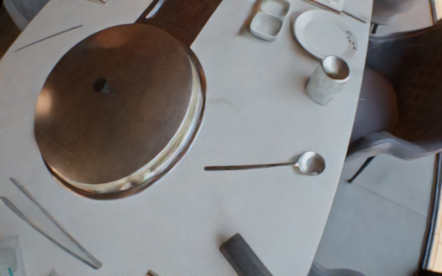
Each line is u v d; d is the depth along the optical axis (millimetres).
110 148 345
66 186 356
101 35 423
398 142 567
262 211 352
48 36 478
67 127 356
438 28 552
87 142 348
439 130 528
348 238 1002
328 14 471
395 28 1461
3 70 449
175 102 371
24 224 334
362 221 1026
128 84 382
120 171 334
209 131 394
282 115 405
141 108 367
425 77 615
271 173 371
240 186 364
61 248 313
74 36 473
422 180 1087
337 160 378
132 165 337
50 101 374
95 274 315
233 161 377
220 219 348
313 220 346
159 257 328
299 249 332
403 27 1471
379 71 786
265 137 391
